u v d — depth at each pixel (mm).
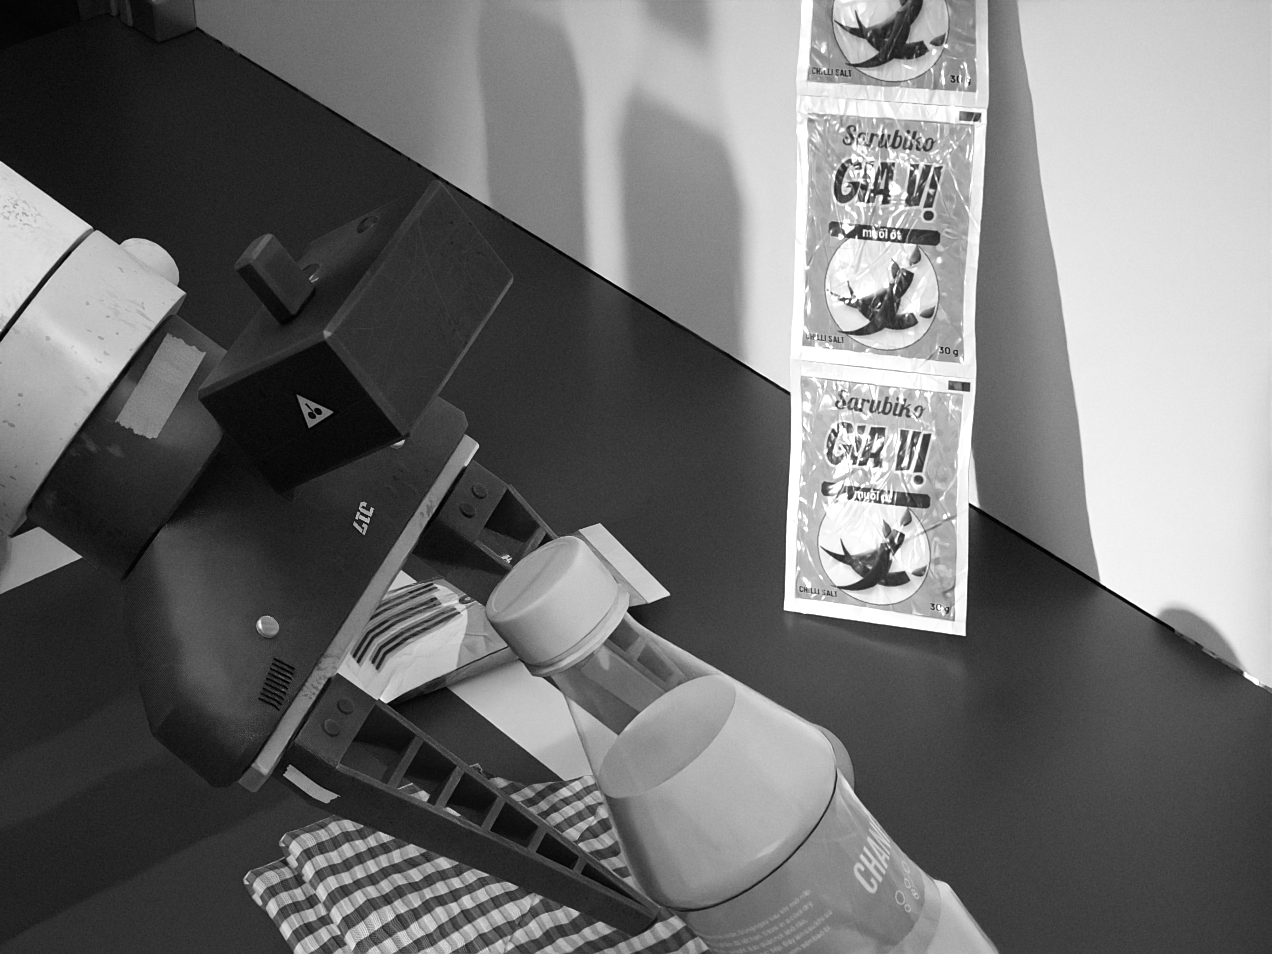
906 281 1243
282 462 703
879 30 1220
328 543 757
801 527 1293
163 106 1712
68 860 1192
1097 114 1201
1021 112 1237
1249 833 1182
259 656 727
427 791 758
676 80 1422
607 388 1458
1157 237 1201
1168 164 1180
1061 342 1274
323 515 761
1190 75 1151
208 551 737
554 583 730
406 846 1164
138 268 752
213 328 1515
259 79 1736
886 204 1239
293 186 1631
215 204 1618
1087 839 1182
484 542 1358
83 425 733
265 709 721
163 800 1220
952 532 1268
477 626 1268
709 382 1459
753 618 1305
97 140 1682
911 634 1292
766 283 1429
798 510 1293
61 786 1229
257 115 1700
